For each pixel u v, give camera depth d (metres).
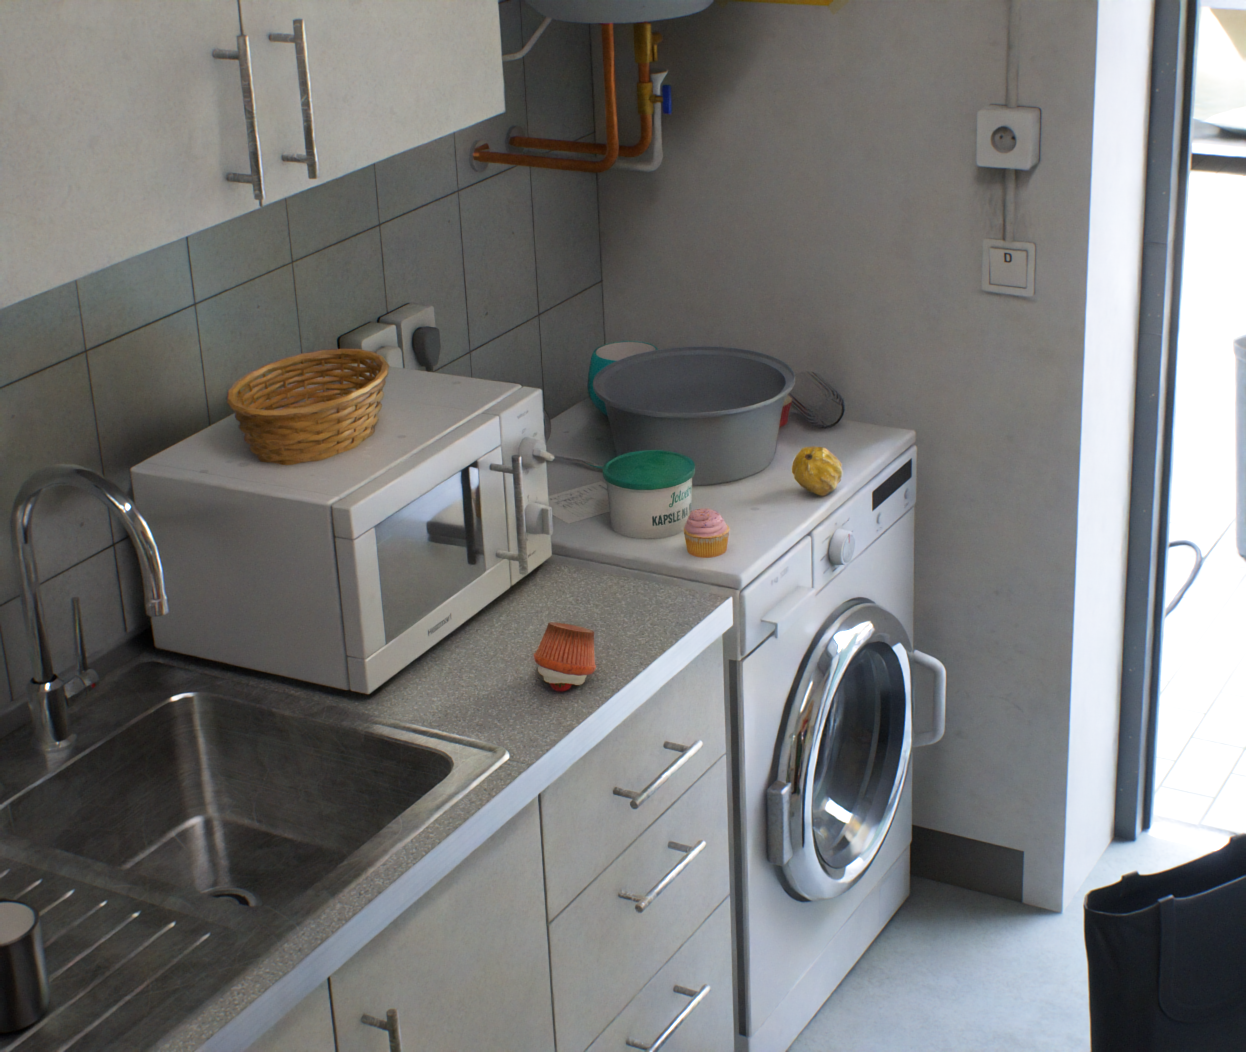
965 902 3.690
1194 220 7.505
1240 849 3.070
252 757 2.637
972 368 3.375
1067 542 3.400
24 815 2.444
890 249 3.372
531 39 3.072
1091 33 3.096
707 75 3.423
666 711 2.754
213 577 2.645
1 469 2.513
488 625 2.789
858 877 3.323
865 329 3.443
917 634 3.596
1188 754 4.119
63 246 2.094
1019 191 3.234
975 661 3.559
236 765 2.654
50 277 2.085
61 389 2.578
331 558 2.543
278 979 2.087
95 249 2.133
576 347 3.614
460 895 2.381
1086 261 3.221
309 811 2.615
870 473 3.232
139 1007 2.060
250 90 2.231
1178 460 5.473
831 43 3.300
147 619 2.777
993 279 3.297
